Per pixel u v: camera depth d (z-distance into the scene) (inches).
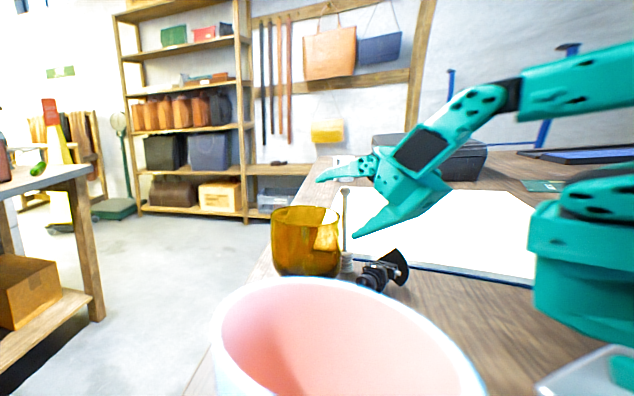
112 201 158.55
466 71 102.09
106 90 157.06
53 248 121.93
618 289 11.27
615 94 9.92
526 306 14.67
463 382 5.48
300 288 8.11
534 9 96.75
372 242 19.29
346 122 117.15
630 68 9.80
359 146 117.24
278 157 130.01
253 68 125.82
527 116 10.55
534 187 27.26
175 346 67.01
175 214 144.90
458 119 11.22
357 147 117.58
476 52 100.71
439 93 105.15
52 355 68.29
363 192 28.13
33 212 170.14
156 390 57.43
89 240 73.08
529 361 12.28
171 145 133.42
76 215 71.25
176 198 139.20
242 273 91.52
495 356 12.29
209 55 132.03
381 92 110.82
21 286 66.47
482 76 101.28
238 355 7.90
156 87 128.83
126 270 99.73
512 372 11.82
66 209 133.19
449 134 11.24
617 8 94.32
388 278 15.38
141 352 66.38
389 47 102.35
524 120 10.64
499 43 99.16
